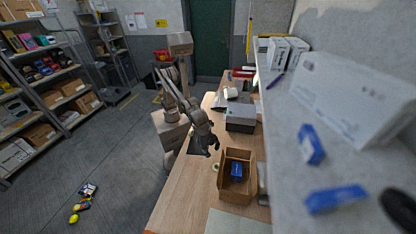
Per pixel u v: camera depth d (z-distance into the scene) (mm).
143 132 2347
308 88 353
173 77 915
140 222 1371
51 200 1540
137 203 1506
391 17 312
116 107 2949
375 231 166
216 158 921
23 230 1319
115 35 3225
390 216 174
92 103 2670
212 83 3645
